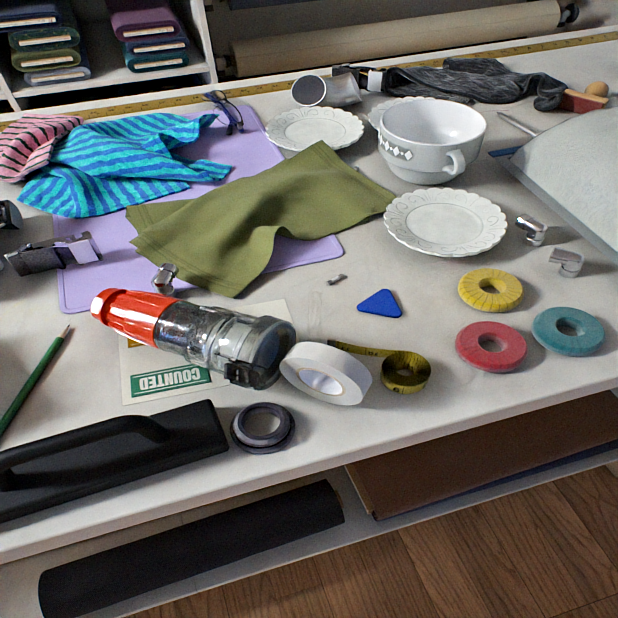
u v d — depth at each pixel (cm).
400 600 112.0
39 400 47.5
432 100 68.0
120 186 68.9
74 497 40.6
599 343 49.1
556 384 47.7
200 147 75.7
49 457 41.5
